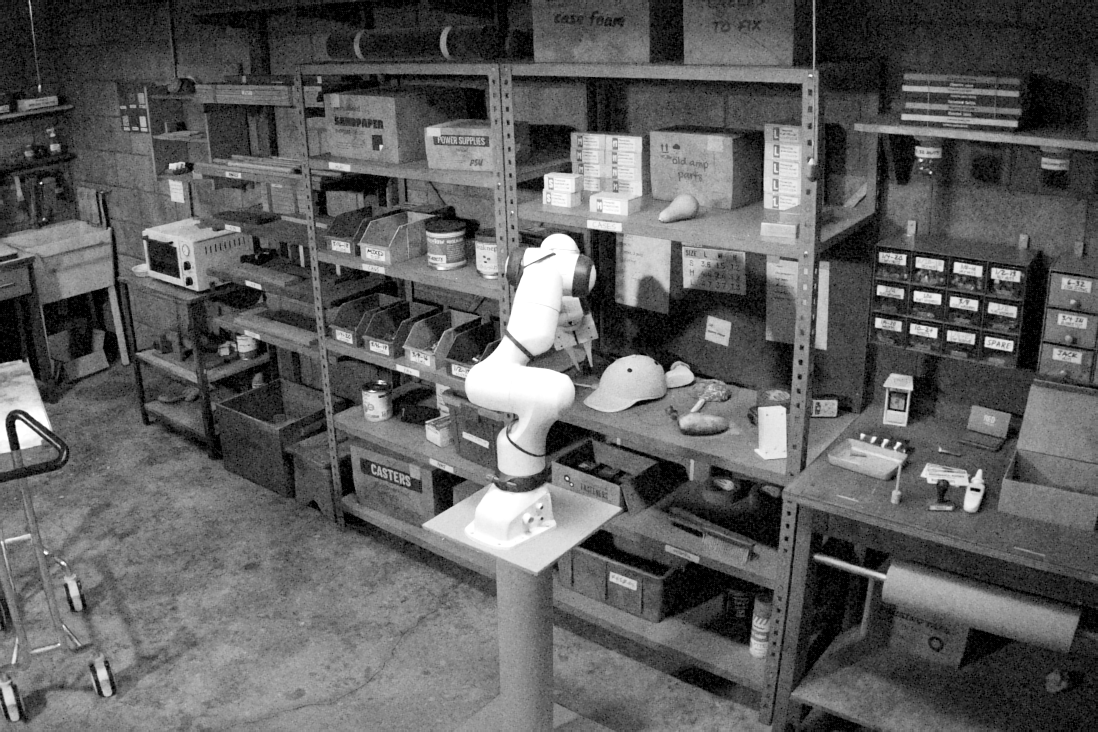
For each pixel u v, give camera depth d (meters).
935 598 1.956
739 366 2.851
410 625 3.130
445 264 3.103
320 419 4.130
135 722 2.691
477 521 2.188
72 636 2.773
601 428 2.710
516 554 2.104
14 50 5.434
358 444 3.621
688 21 2.291
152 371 5.604
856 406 2.602
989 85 1.973
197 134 4.493
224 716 2.718
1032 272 2.114
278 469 4.032
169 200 5.015
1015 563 1.827
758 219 2.437
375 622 3.158
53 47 5.612
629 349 3.131
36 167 5.640
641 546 3.143
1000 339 2.131
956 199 2.303
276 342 3.949
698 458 2.496
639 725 2.568
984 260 2.128
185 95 4.362
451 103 3.233
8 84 5.439
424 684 2.828
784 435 2.399
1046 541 1.805
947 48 2.234
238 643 3.074
